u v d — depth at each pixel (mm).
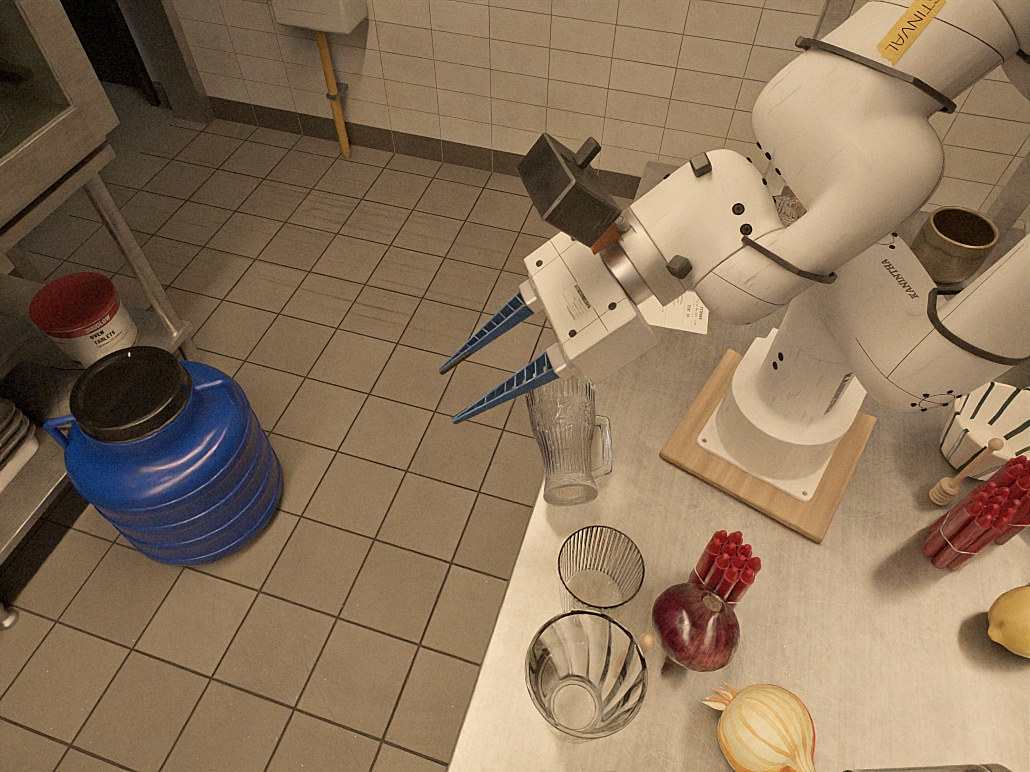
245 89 2626
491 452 1809
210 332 2067
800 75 420
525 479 1759
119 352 1391
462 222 2388
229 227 2368
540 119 2336
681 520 706
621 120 2248
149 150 2648
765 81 2014
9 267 2076
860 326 509
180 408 1350
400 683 1454
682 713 593
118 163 2595
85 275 1710
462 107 2394
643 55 2065
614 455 754
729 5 1889
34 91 1321
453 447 1818
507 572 1606
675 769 567
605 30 2043
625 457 752
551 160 437
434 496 1728
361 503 1715
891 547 688
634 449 759
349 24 2119
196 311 2121
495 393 531
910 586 663
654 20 1979
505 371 1978
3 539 1455
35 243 2313
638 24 2001
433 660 1483
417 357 2010
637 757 572
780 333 634
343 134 2538
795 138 424
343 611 1548
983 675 613
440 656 1488
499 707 595
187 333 1841
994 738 582
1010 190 915
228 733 1394
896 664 619
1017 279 405
